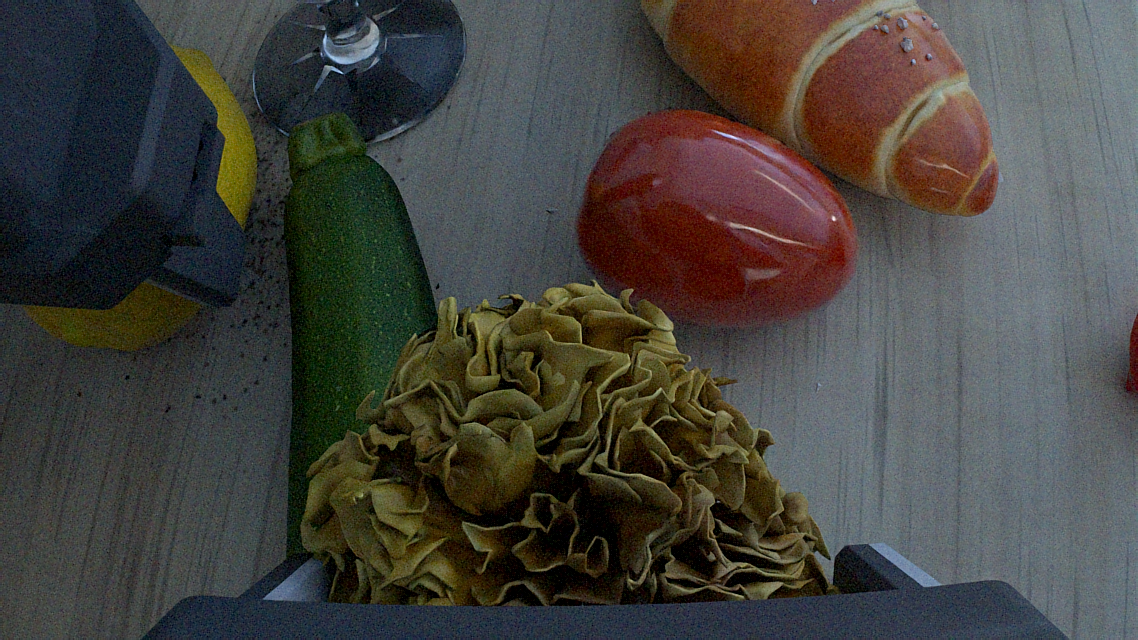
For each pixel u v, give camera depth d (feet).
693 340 0.833
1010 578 0.722
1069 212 0.861
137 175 0.466
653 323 0.490
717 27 0.812
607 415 0.464
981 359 0.806
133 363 0.861
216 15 1.044
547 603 0.453
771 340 0.828
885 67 0.770
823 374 0.811
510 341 0.489
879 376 0.807
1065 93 0.922
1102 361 0.794
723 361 0.823
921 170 0.775
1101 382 0.786
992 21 0.967
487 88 0.964
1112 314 0.813
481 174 0.920
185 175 0.517
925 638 0.267
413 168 0.929
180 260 0.621
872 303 0.836
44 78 0.438
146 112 0.474
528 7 1.008
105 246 0.476
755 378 0.815
